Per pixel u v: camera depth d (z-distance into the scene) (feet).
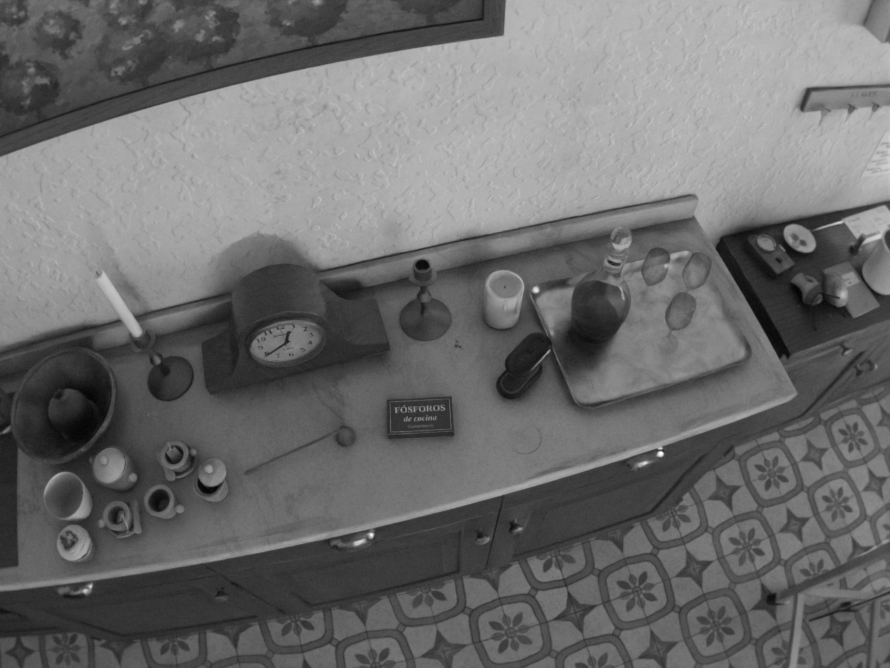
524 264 4.278
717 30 3.170
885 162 4.681
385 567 4.628
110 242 3.295
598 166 3.902
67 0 2.099
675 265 4.255
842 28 3.304
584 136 3.653
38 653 5.339
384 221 3.818
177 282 3.729
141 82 2.557
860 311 4.495
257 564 3.778
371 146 3.313
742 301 4.105
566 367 3.836
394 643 5.644
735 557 5.999
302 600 5.048
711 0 2.985
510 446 3.580
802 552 5.965
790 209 4.903
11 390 3.757
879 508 6.156
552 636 5.659
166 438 3.599
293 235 3.699
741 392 3.731
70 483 3.307
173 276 3.676
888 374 6.289
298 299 3.353
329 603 5.365
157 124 2.791
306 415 3.692
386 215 3.781
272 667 5.479
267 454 3.556
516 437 3.610
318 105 3.000
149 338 3.424
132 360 3.893
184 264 3.623
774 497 6.335
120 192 3.043
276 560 3.790
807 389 5.481
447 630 5.716
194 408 3.711
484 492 3.434
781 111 3.856
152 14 2.305
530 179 3.848
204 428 3.640
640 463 3.883
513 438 3.607
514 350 3.648
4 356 3.678
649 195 4.274
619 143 3.773
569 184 3.976
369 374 3.839
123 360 3.893
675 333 3.957
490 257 4.272
